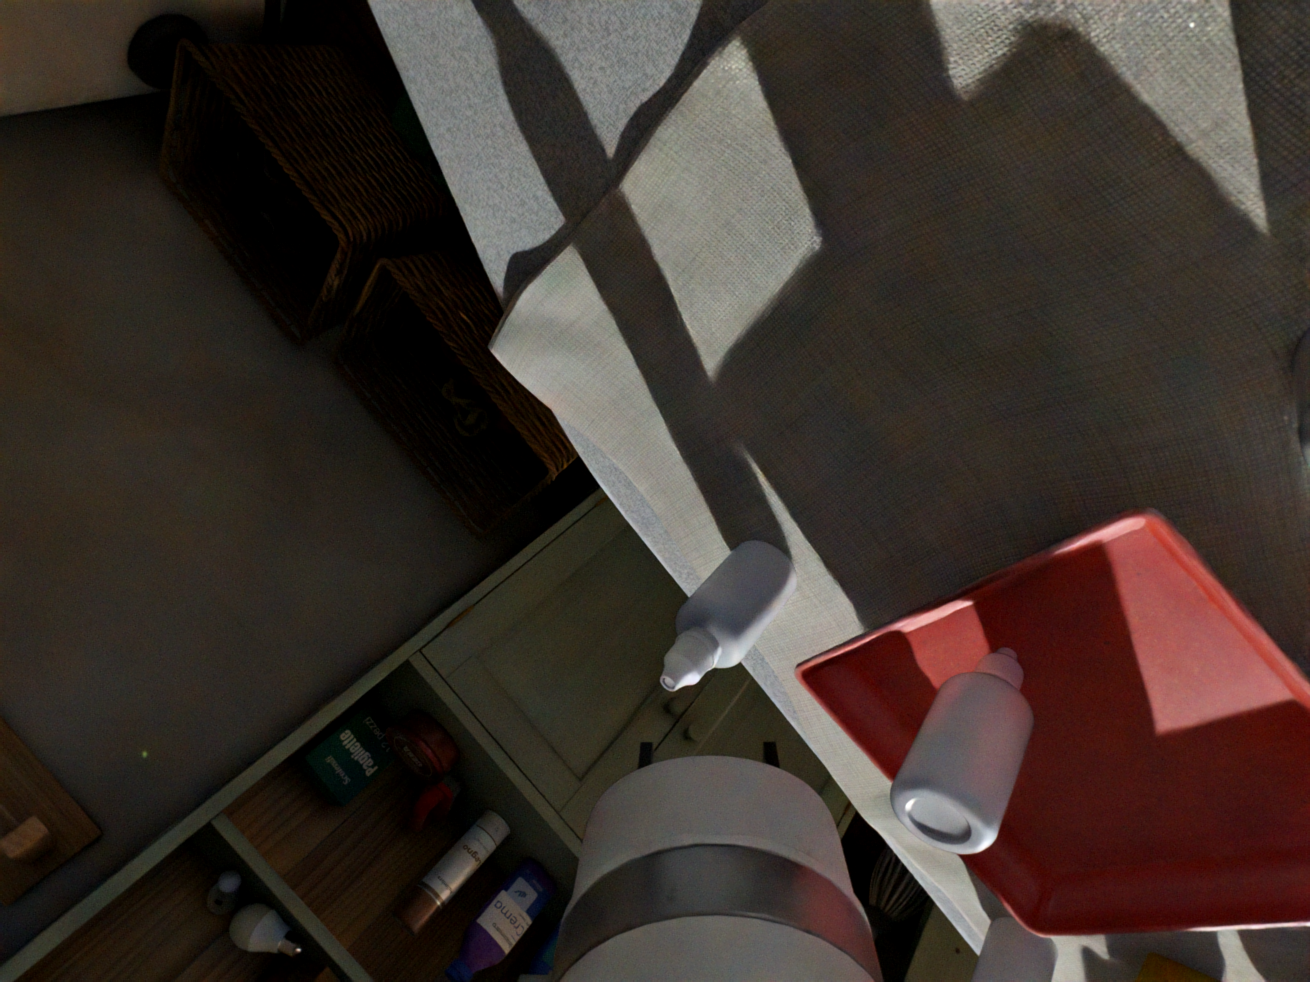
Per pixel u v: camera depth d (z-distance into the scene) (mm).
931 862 432
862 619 370
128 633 1267
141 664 1261
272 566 1440
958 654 332
